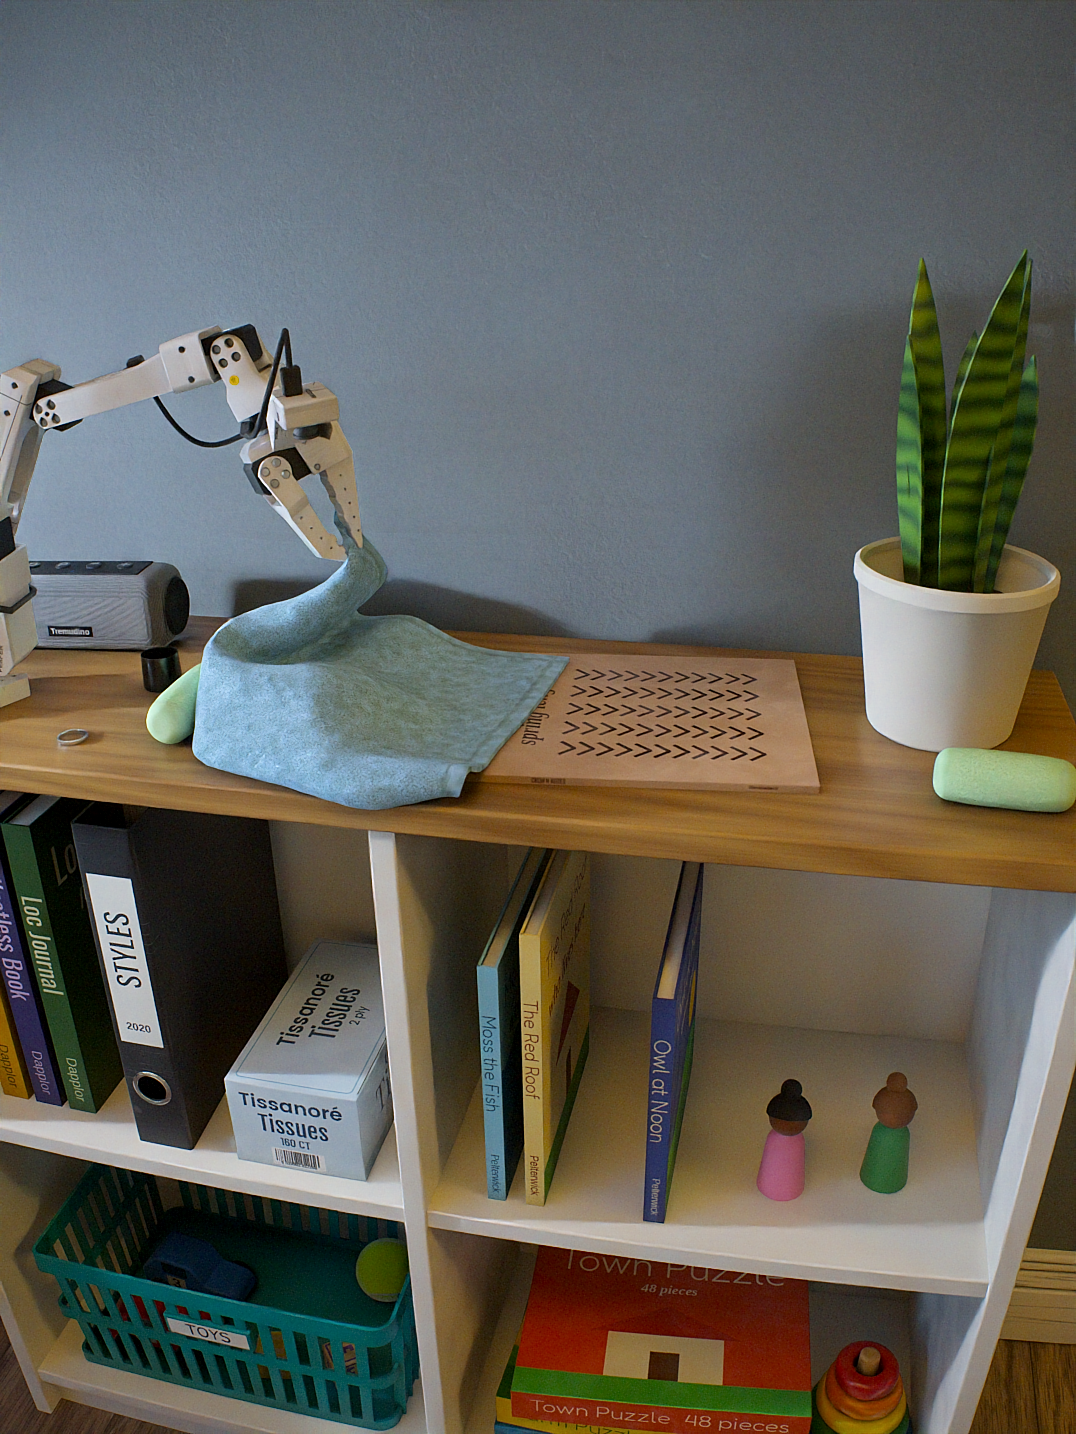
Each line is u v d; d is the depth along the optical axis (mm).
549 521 1004
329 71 896
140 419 1045
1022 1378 1194
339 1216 1349
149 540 1090
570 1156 970
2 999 986
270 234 957
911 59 808
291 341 989
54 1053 1007
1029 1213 795
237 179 944
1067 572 927
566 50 856
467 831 758
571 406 962
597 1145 981
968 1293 840
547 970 857
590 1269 1139
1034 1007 805
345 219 940
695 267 900
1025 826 718
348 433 1011
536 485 994
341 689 815
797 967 1088
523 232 916
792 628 995
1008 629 760
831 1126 991
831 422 923
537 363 954
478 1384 1148
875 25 804
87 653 1005
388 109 899
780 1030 1109
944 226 849
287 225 951
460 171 907
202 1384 1128
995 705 790
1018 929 889
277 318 984
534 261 923
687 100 853
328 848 1146
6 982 975
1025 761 723
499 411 976
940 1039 1086
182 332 1006
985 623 755
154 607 977
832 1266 857
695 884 954
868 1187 924
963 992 1062
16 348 1043
